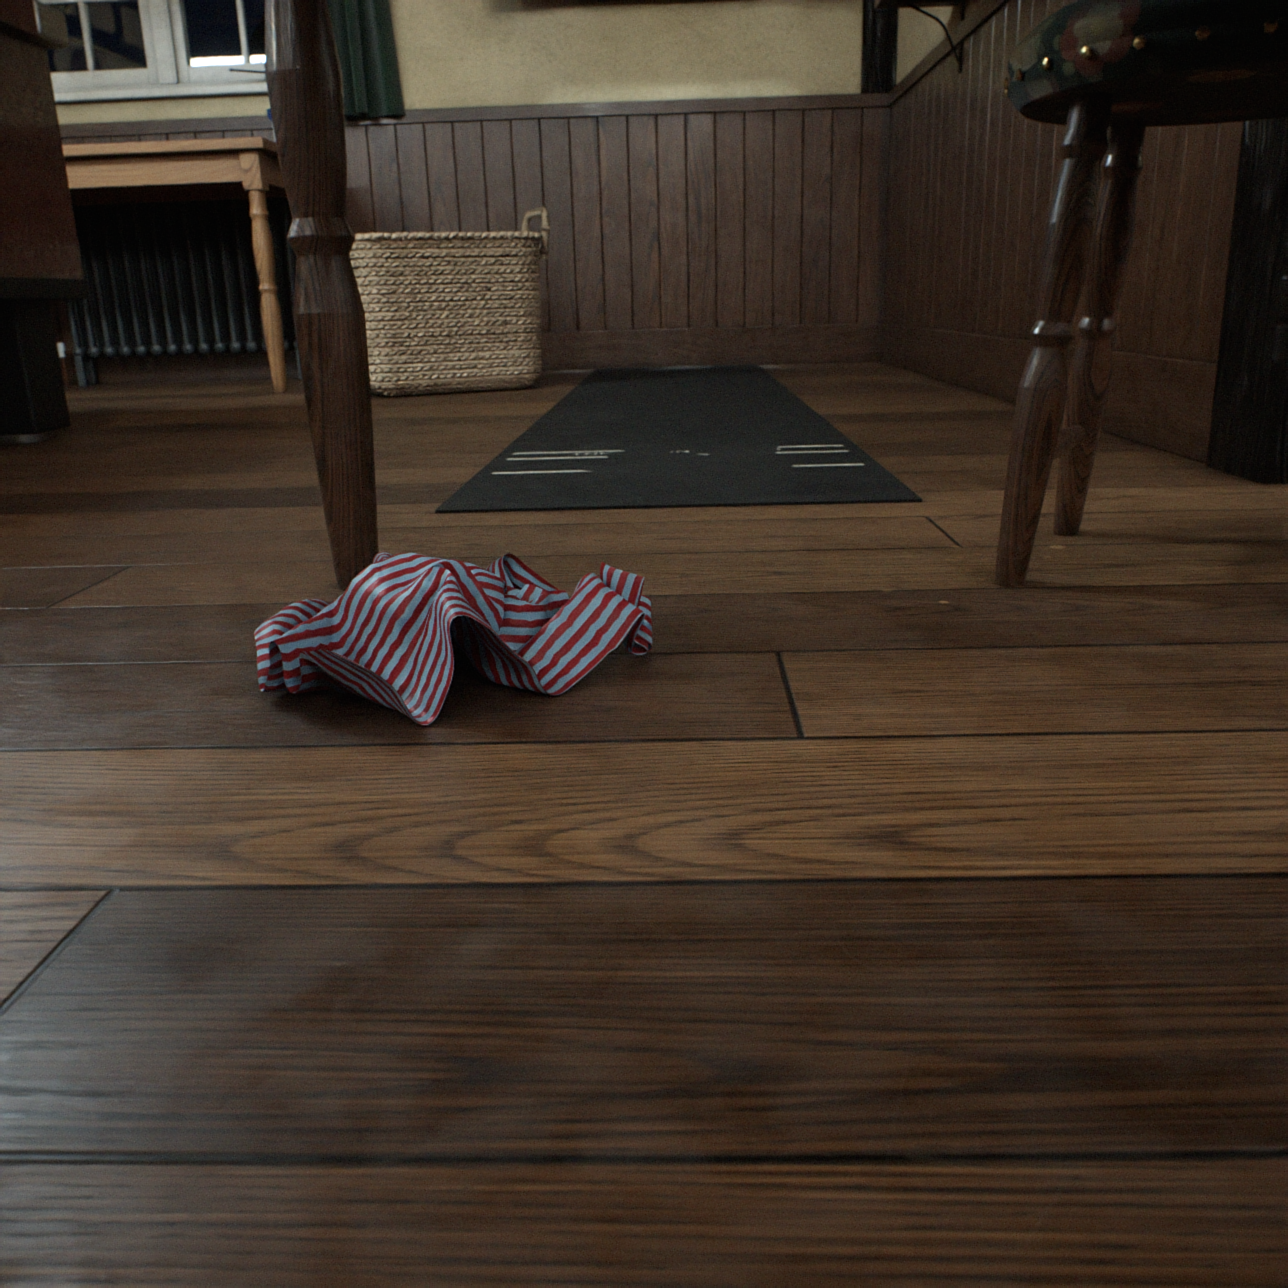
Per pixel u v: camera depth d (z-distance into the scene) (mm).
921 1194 314
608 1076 366
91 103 3930
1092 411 1083
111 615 948
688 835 529
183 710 715
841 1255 295
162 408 3033
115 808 576
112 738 671
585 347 4137
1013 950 429
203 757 639
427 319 3089
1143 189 1789
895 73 3743
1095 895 466
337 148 897
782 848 514
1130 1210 306
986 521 1226
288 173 895
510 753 632
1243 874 479
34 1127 349
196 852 526
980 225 2754
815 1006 399
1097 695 695
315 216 904
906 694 706
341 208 916
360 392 954
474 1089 362
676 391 3007
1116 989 403
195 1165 332
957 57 2896
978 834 522
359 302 942
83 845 536
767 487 1458
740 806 558
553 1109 352
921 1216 306
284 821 556
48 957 443
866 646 805
